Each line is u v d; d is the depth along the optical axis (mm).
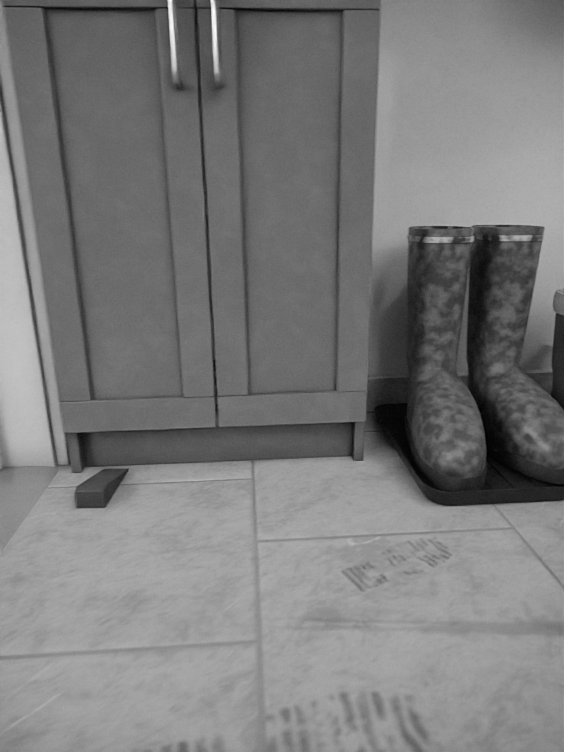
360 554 667
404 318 1079
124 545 692
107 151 737
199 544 692
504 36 943
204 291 794
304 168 761
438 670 499
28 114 712
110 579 629
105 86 714
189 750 429
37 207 746
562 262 1067
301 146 752
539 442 819
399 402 1121
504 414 875
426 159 993
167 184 755
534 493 766
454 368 933
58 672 503
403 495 803
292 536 707
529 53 953
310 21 708
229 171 749
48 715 460
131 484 849
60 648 531
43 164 730
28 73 698
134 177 749
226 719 454
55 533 720
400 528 721
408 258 945
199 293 795
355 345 834
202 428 897
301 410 859
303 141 750
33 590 612
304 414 862
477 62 952
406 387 1112
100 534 717
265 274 800
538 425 827
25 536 715
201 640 538
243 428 901
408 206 1016
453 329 899
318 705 466
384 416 1090
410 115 970
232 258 783
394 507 771
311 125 745
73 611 579
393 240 1032
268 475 868
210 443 905
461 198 1018
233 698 474
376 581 619
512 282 890
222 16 694
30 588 616
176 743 435
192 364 825
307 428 909
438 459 798
